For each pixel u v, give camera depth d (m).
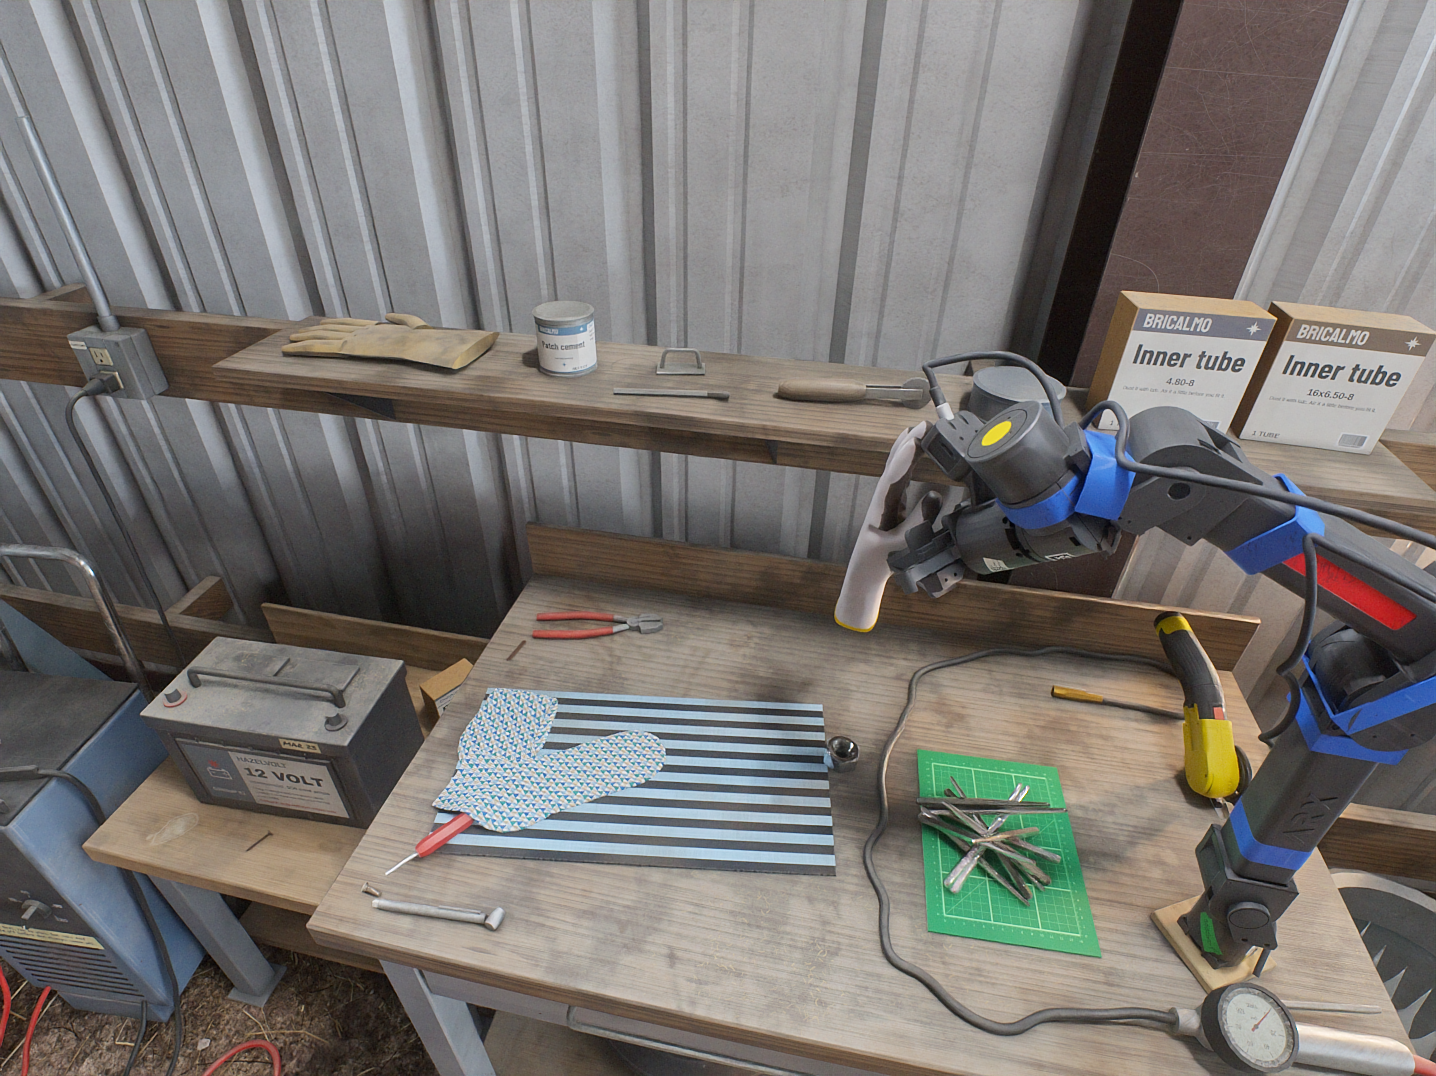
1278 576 0.494
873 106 0.972
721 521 1.396
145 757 1.267
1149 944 0.759
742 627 1.148
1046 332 1.081
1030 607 1.092
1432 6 0.803
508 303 1.227
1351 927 0.774
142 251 1.321
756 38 0.952
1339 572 0.482
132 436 1.566
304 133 1.130
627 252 1.172
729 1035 0.705
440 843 0.822
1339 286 0.984
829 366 0.959
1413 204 0.912
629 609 1.176
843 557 1.394
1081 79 0.936
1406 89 0.850
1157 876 0.822
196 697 1.085
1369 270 0.963
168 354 1.169
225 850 1.116
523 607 1.173
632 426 1.084
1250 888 0.656
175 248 1.289
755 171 1.043
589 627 1.139
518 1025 1.252
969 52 0.917
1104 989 0.722
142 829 1.138
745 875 0.815
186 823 1.150
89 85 1.176
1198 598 1.293
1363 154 0.894
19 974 1.462
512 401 0.865
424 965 0.749
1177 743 0.978
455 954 0.736
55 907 1.154
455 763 0.926
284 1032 1.402
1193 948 0.743
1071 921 0.775
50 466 1.662
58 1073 1.324
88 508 1.719
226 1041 1.385
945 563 0.593
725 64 0.975
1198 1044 0.681
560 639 1.116
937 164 0.995
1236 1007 0.650
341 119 1.111
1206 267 0.825
